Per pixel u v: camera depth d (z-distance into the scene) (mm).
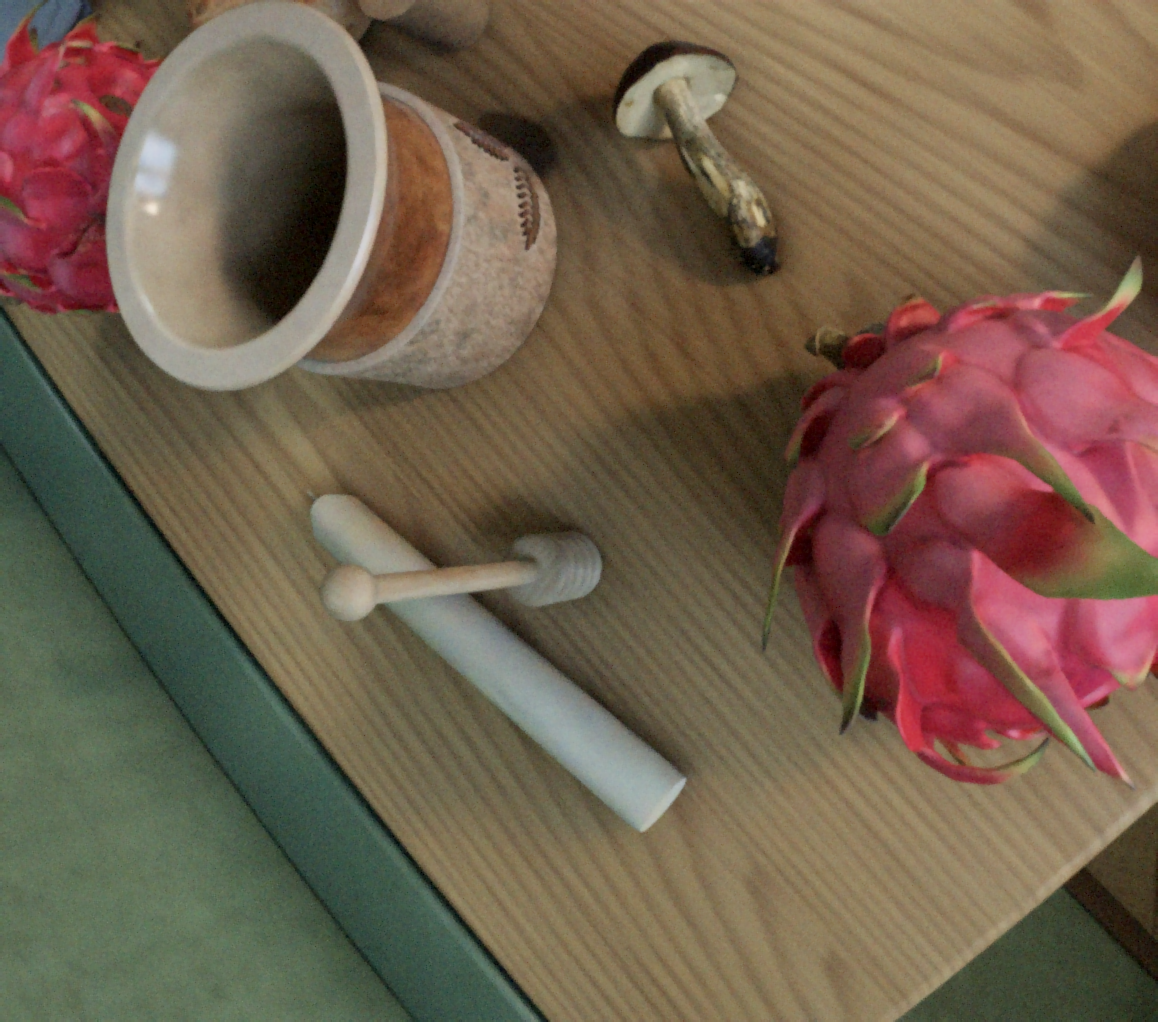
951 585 179
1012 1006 652
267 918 348
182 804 364
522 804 328
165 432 394
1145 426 170
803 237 281
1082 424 176
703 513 297
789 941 289
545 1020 332
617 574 310
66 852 315
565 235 314
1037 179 253
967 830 267
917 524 188
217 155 277
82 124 305
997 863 263
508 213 290
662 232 300
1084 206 248
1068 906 872
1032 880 259
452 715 338
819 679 284
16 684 354
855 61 273
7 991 265
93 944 296
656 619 305
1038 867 258
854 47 273
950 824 269
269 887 360
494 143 302
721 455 294
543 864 325
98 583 416
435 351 293
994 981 665
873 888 278
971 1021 602
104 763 354
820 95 278
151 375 397
